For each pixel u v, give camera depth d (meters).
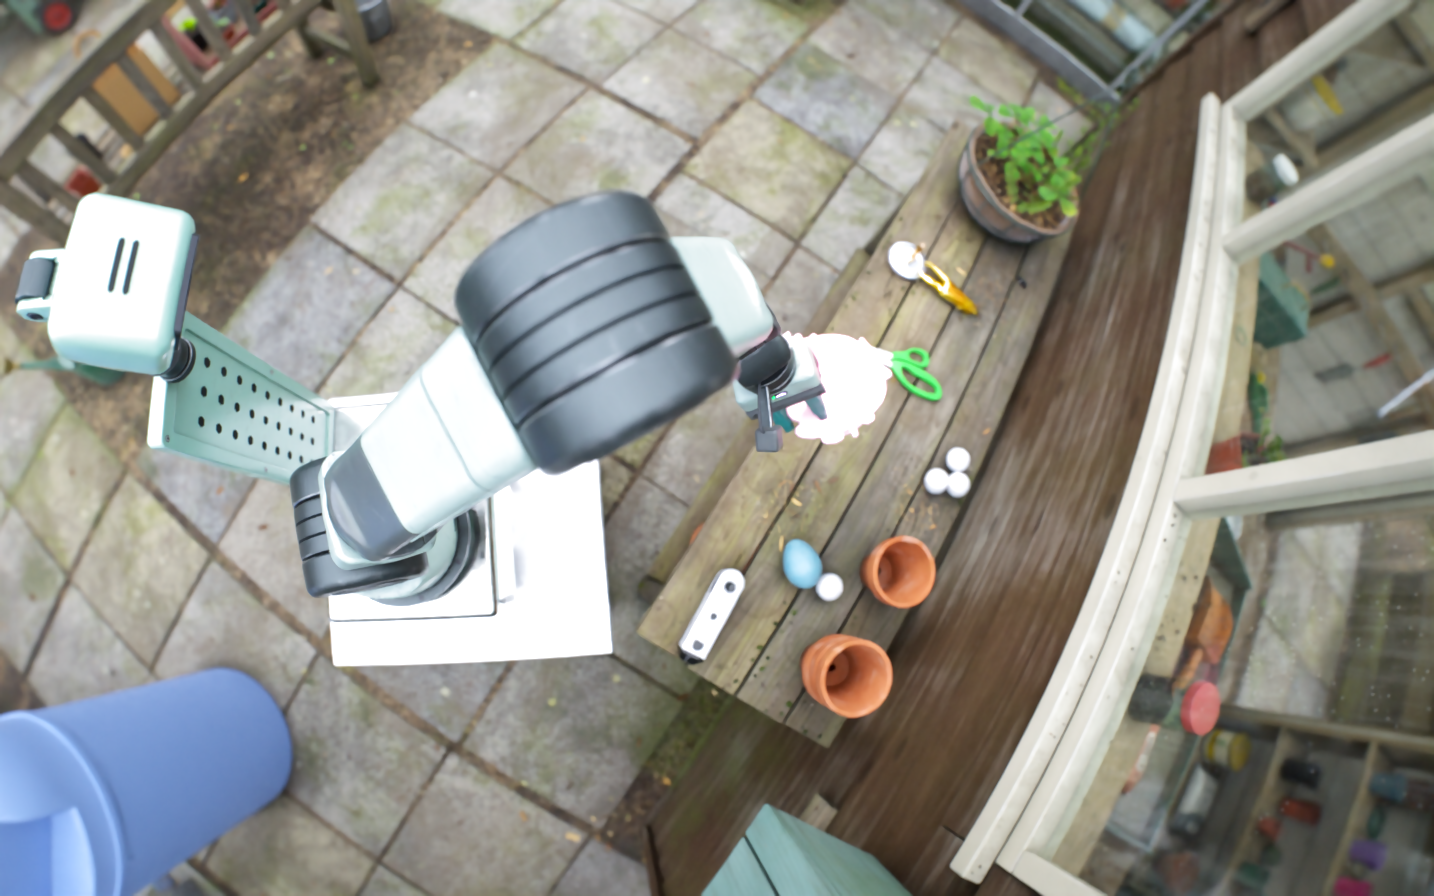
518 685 1.555
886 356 1.005
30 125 0.740
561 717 1.558
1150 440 0.619
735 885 0.585
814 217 1.938
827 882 0.470
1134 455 0.683
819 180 1.965
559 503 0.885
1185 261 0.705
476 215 1.759
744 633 0.898
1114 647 0.535
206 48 1.257
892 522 0.963
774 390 0.617
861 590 0.950
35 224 0.886
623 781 1.552
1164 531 0.557
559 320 0.202
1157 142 1.021
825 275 1.899
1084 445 0.811
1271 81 0.666
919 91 2.138
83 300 0.195
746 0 2.092
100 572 1.379
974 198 1.008
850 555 0.943
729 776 1.294
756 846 0.610
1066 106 2.302
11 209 0.801
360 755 1.448
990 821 0.512
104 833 0.664
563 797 1.519
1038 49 2.297
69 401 1.438
